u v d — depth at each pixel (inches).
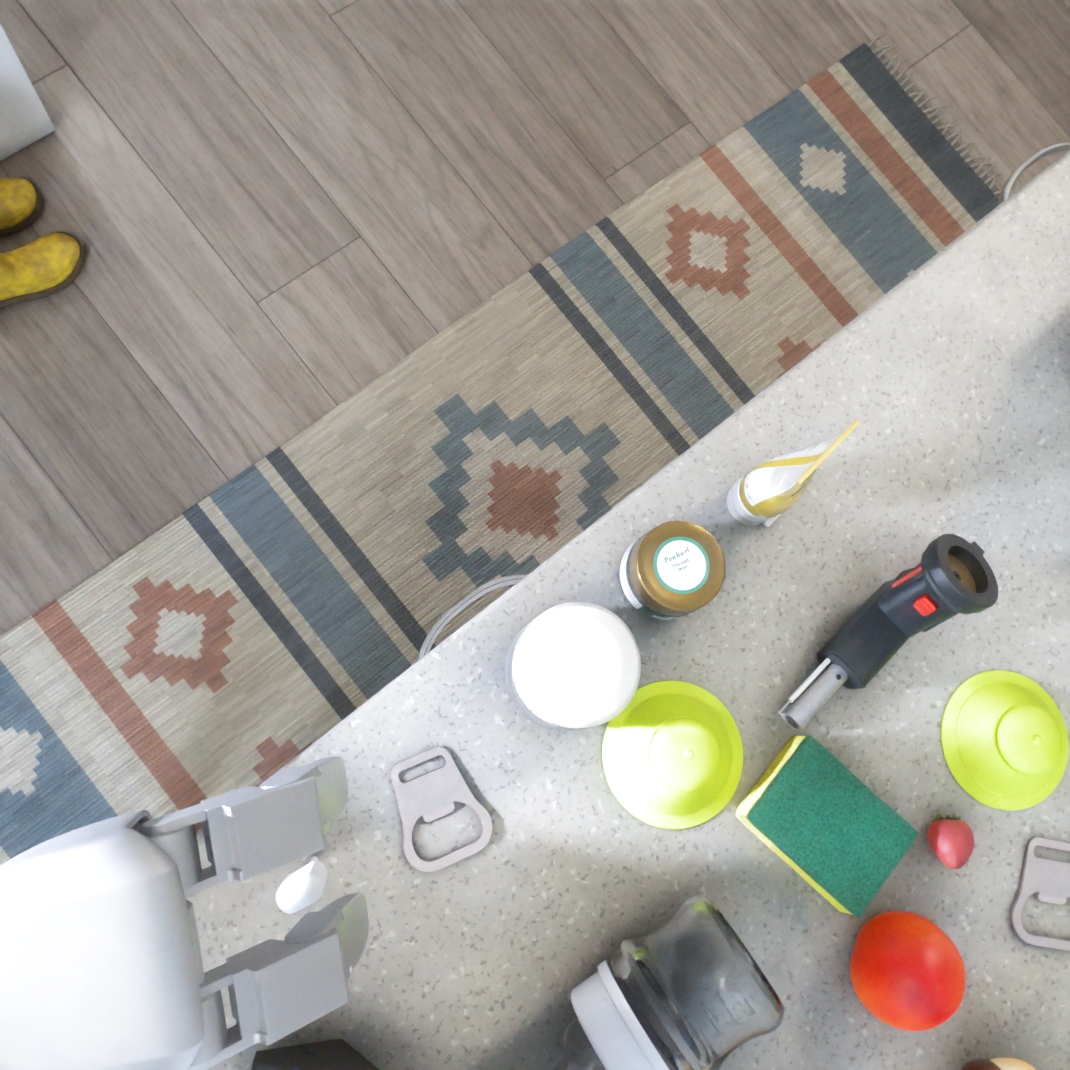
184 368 58.01
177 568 55.58
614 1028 18.16
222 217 60.16
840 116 68.27
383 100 63.34
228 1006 19.39
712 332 63.59
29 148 59.12
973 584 21.42
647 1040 17.93
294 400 58.66
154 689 54.15
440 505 58.63
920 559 23.54
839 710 22.50
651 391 62.13
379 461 58.57
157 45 61.66
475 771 20.99
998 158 69.86
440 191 62.73
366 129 62.76
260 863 13.62
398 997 19.90
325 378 59.21
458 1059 19.85
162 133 60.60
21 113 56.52
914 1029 19.99
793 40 69.10
